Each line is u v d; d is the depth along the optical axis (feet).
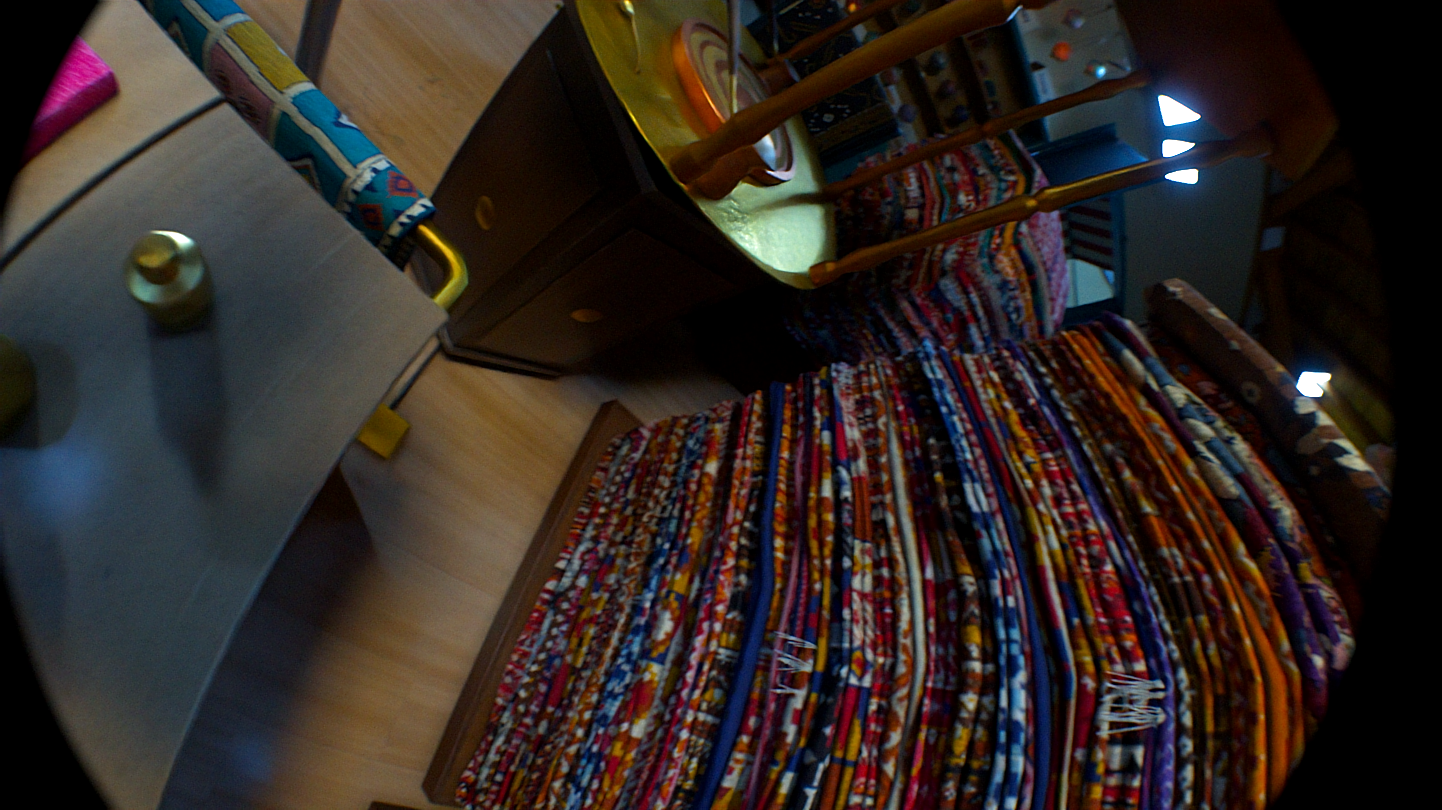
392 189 0.683
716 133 1.166
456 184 2.159
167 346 0.308
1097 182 1.155
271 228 0.418
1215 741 0.523
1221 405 1.032
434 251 0.781
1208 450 0.978
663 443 3.378
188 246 0.281
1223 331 1.039
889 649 1.402
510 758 2.199
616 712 1.972
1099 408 1.426
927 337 4.139
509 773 2.081
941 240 1.642
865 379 2.427
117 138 0.234
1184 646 0.762
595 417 4.196
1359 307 3.472
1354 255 3.222
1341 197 3.037
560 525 3.442
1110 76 5.733
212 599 0.306
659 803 1.450
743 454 2.682
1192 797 0.484
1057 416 1.578
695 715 1.689
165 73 0.269
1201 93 0.921
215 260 0.358
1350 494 0.466
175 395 0.313
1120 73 5.558
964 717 1.050
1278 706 0.420
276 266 0.424
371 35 2.726
